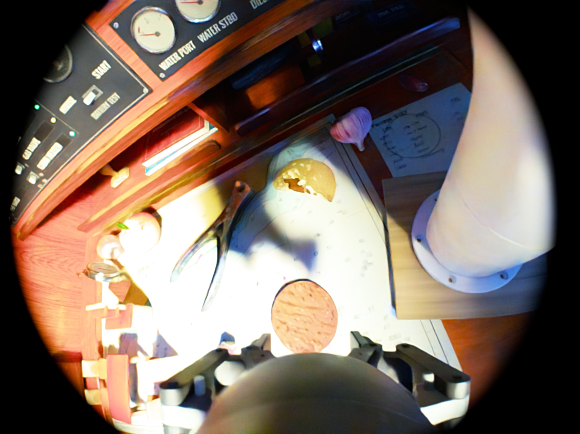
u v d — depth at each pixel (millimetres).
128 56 249
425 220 272
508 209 100
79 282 535
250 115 445
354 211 332
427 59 370
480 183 109
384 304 278
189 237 440
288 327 303
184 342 367
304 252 341
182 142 522
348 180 352
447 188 161
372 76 398
